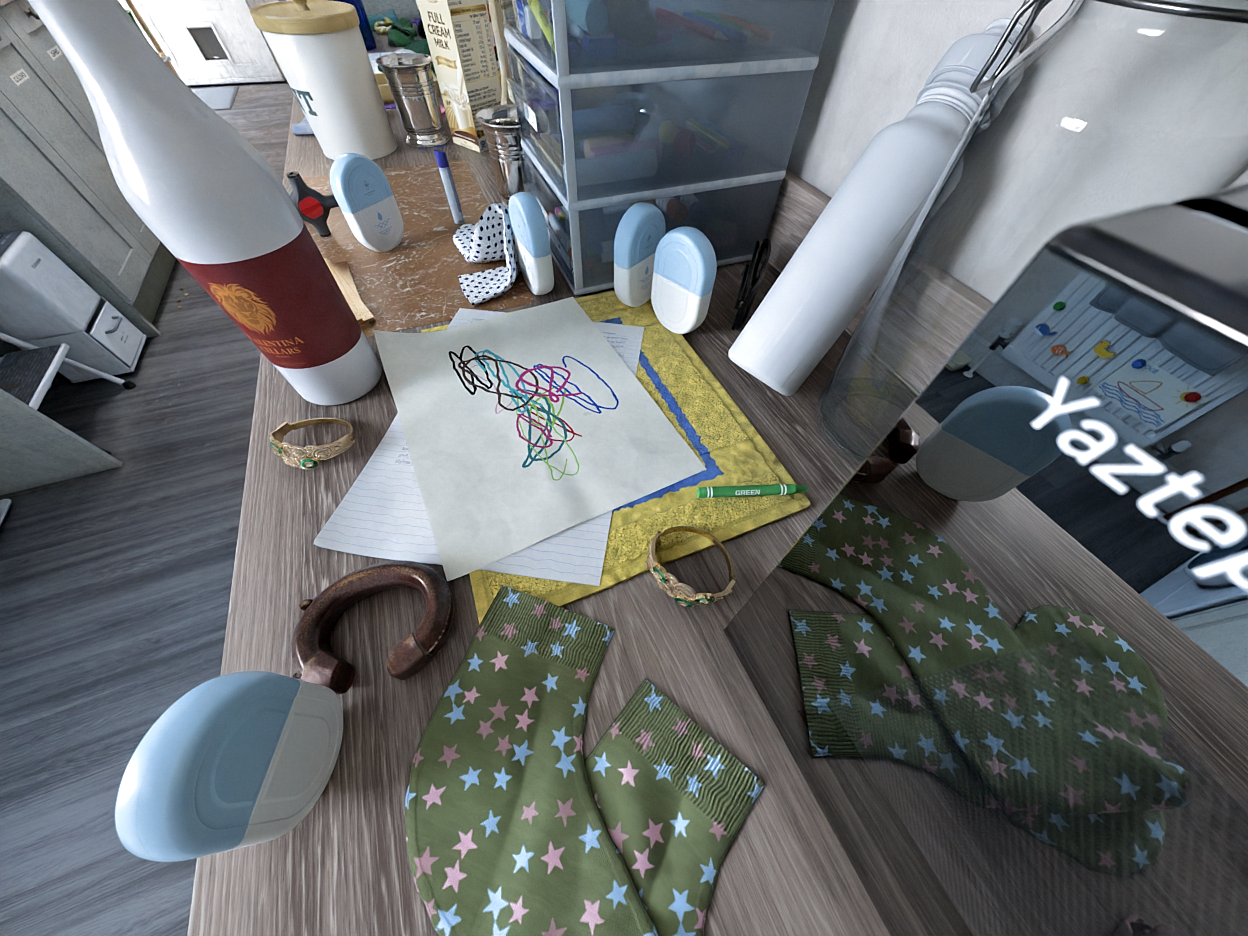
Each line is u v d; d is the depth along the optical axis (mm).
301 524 312
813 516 327
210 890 200
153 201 238
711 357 434
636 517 318
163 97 222
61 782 934
